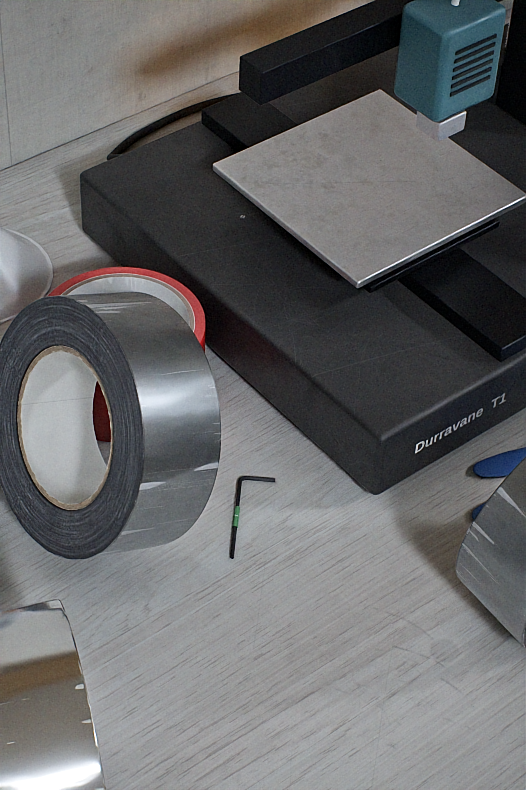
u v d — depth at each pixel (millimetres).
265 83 847
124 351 820
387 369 936
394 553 916
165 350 836
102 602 885
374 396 921
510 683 859
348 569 907
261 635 874
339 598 893
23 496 892
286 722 838
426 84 886
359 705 846
